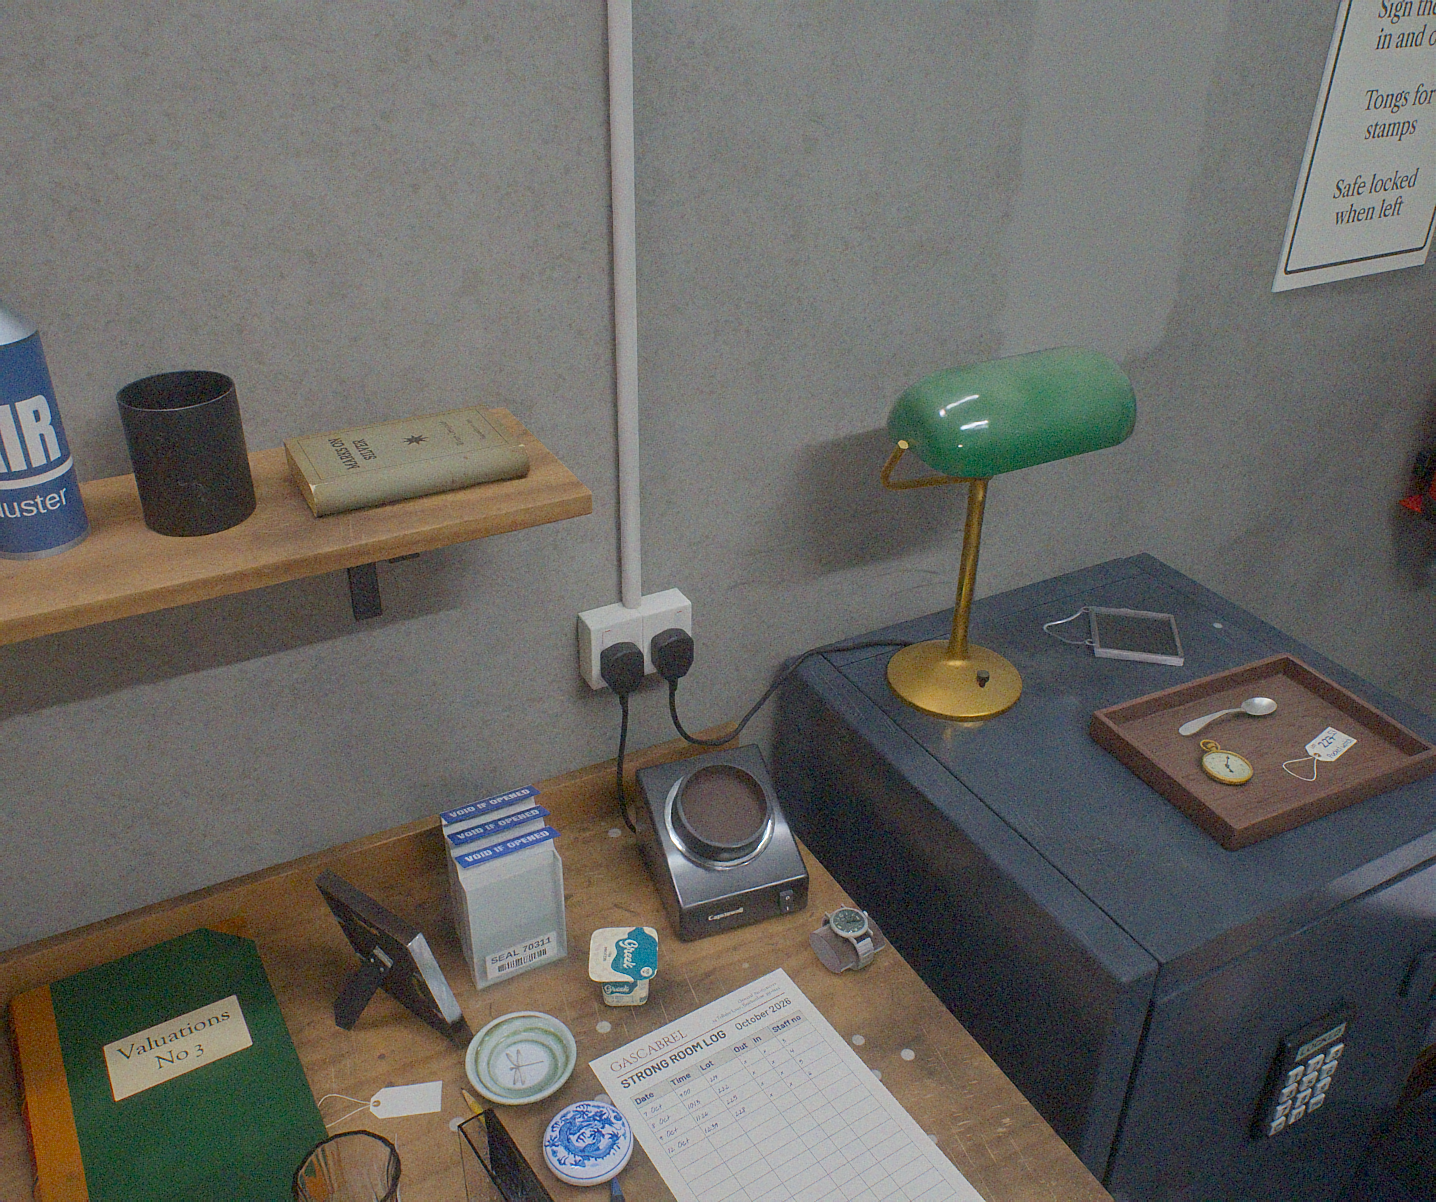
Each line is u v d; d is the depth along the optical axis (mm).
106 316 949
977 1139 1053
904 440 1161
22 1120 1052
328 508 936
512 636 1263
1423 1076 2004
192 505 900
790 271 1232
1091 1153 1144
